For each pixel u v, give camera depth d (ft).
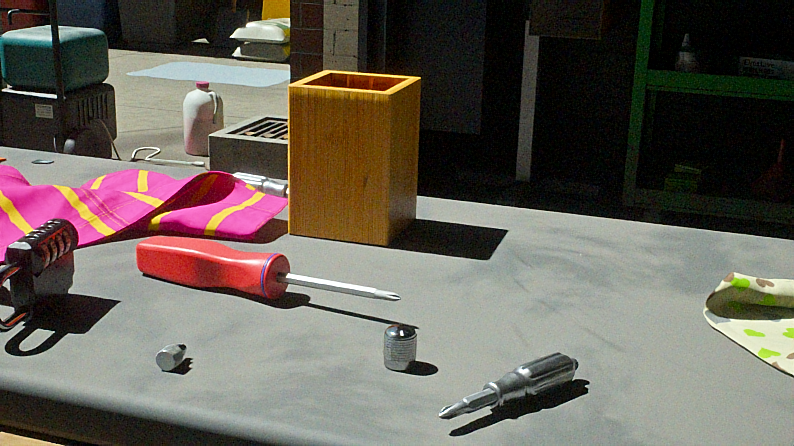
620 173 11.220
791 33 10.279
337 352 1.671
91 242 2.145
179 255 1.916
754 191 10.046
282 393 1.526
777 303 1.840
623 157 11.161
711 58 10.475
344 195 2.184
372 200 2.168
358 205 2.181
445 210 2.466
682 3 10.533
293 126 2.175
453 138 11.728
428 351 1.684
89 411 1.521
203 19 22.752
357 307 1.859
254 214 2.241
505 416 1.477
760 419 1.490
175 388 1.532
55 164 2.781
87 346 1.666
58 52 11.393
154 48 22.001
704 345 1.739
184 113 13.081
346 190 2.179
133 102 16.441
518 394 1.487
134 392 1.516
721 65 10.462
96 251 2.111
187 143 13.149
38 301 1.737
